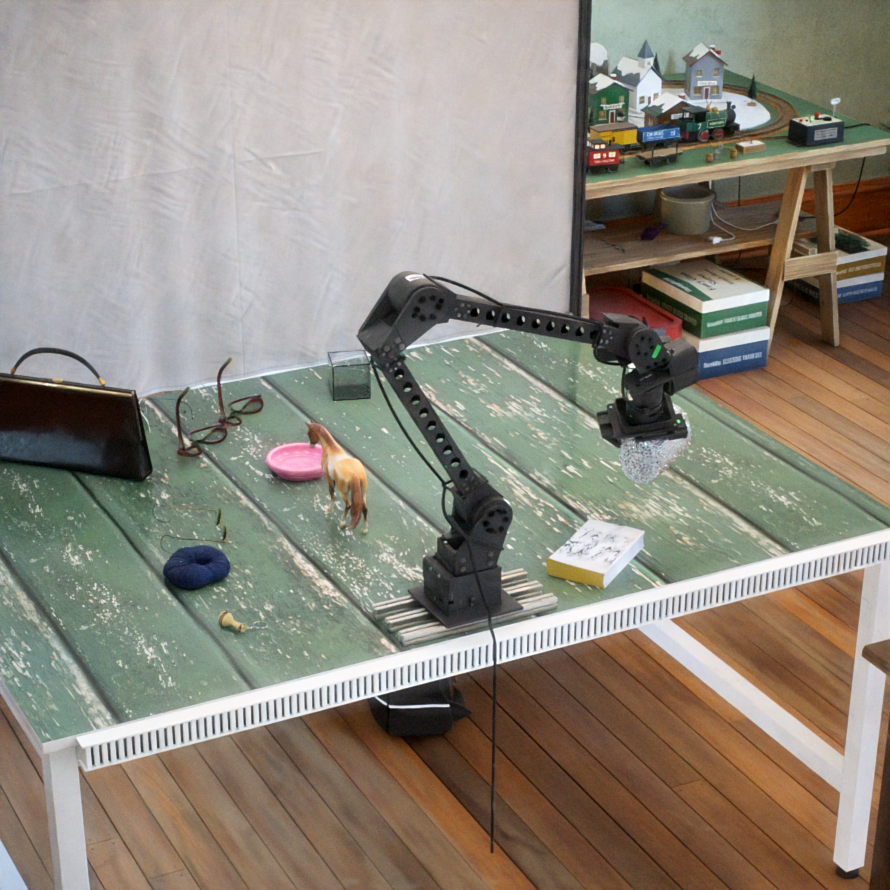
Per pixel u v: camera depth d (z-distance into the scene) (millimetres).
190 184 3967
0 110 3726
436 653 3182
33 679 3106
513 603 3267
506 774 4251
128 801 4163
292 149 4029
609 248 6152
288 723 4431
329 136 4055
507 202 4313
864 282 6784
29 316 3916
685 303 6158
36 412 3754
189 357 4113
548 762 4292
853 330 6558
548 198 4355
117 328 4012
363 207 4161
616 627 3325
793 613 4872
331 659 3160
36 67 3731
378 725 4423
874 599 3645
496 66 4162
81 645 3199
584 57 4220
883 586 3633
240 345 4154
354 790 4198
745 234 6270
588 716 4456
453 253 4303
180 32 3832
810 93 7069
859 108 7190
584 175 4338
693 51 6394
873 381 6172
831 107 7133
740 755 4315
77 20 3727
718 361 6182
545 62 4218
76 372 4015
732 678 4170
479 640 3218
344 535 3543
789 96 6479
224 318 4114
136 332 4035
